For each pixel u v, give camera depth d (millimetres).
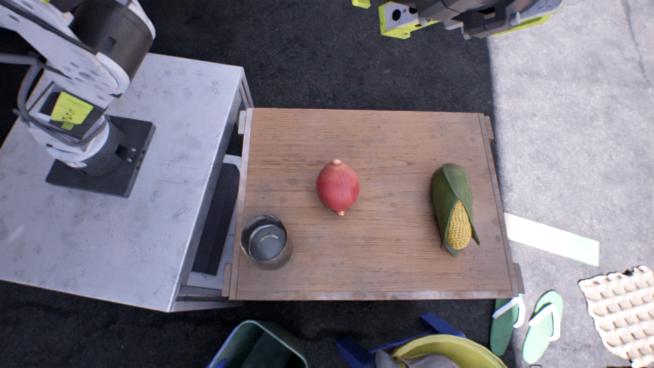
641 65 1516
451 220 505
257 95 1355
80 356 988
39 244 516
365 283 514
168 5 1513
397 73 1427
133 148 559
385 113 628
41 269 502
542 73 1467
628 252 1184
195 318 1044
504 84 1433
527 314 1092
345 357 933
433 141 611
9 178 553
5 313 1020
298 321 1055
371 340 1044
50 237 521
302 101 1354
